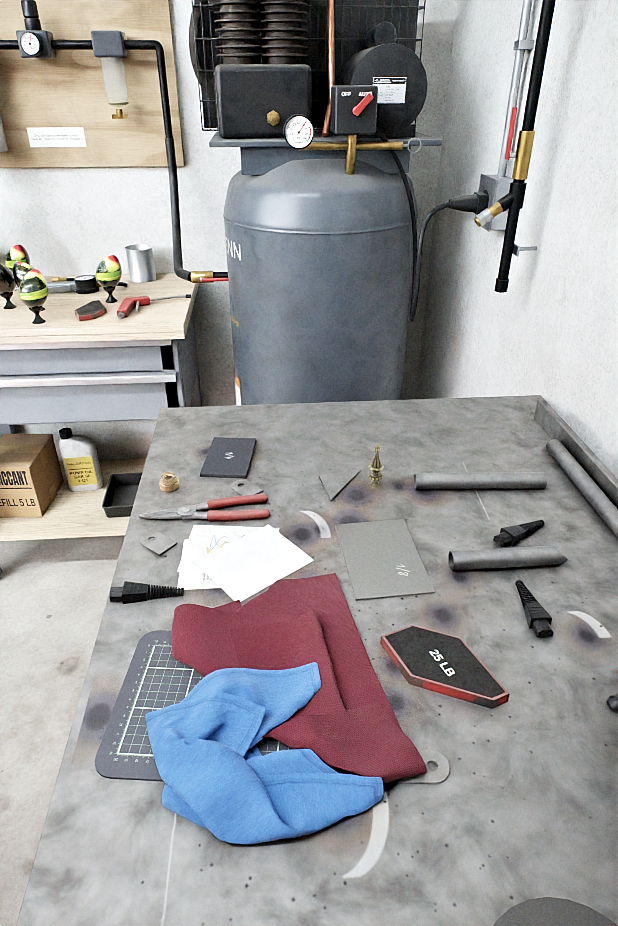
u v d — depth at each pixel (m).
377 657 0.676
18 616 1.946
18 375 1.693
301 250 1.438
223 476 0.980
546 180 1.221
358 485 0.963
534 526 0.858
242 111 1.415
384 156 1.451
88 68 1.705
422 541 0.846
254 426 1.128
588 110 1.057
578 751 0.581
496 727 0.603
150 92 1.746
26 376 1.687
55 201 1.892
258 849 0.507
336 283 1.477
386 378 1.691
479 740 0.591
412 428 1.121
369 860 0.500
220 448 1.048
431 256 2.059
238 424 1.135
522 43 1.245
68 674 1.755
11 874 1.313
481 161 1.568
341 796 0.536
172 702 0.624
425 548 0.833
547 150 1.211
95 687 0.643
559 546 0.837
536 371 1.301
